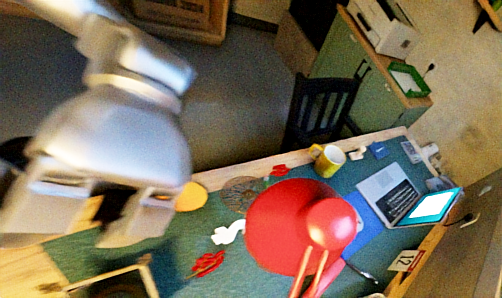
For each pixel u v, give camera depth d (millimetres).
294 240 221
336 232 198
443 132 1876
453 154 1906
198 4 1333
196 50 1479
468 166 1878
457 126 1794
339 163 770
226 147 1324
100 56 182
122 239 212
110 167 170
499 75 1511
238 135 1406
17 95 882
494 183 1407
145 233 212
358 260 710
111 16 280
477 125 1711
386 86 1512
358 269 681
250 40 1839
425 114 1897
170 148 209
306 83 784
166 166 204
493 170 1781
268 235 231
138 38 193
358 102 1697
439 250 949
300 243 221
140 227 206
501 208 928
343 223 203
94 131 164
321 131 1116
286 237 223
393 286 755
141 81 191
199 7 1348
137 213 200
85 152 159
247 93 1590
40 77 946
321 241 191
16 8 967
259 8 1825
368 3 1378
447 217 1195
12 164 376
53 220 161
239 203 556
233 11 1731
